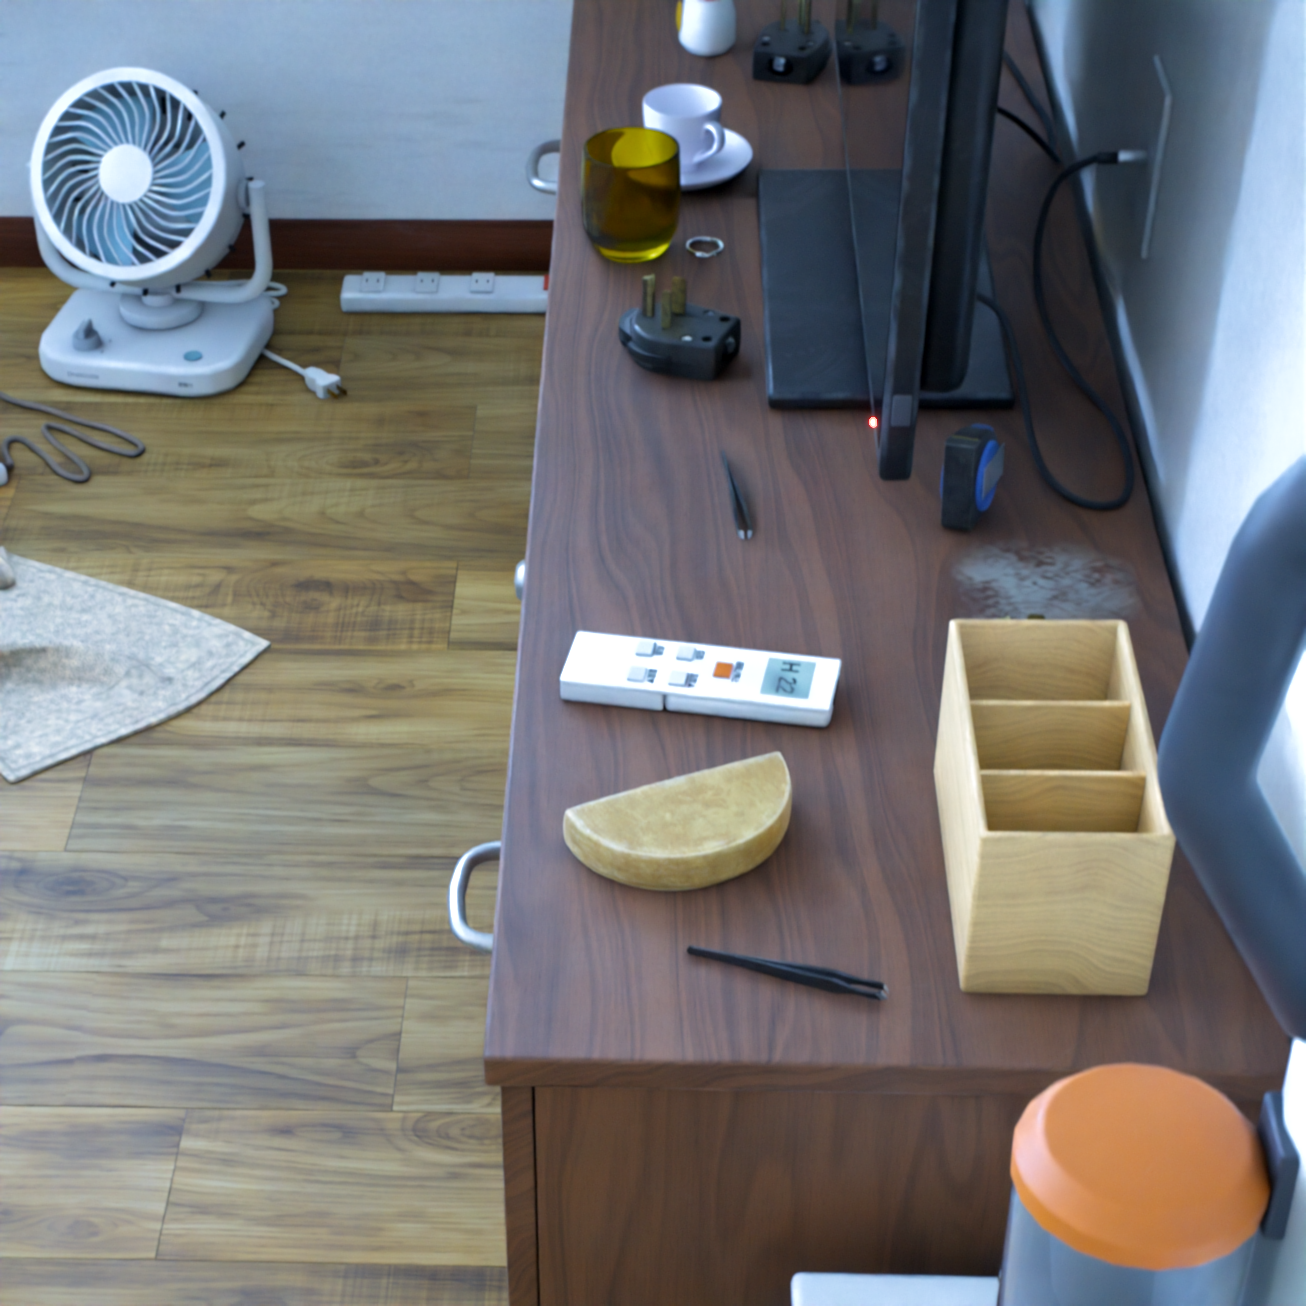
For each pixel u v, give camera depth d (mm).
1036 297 1901
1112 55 2026
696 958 1426
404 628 2422
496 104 2850
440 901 2118
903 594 1698
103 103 2741
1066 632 1479
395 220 2940
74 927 2100
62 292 2946
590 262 2067
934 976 1412
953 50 1595
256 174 2914
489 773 2249
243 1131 1919
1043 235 2086
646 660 1616
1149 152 1831
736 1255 1473
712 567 1727
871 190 1815
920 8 1514
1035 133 2105
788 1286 1488
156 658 2382
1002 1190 1428
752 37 2402
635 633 1669
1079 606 1683
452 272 2970
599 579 1718
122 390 2773
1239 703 635
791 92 2307
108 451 2677
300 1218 1851
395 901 2119
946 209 1660
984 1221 1445
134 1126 1925
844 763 1560
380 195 2924
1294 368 1427
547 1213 1456
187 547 2535
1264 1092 1360
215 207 2657
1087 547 1736
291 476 2634
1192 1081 766
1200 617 1653
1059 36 2298
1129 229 1933
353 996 2031
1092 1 2127
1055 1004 1393
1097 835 1328
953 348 1724
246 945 2080
